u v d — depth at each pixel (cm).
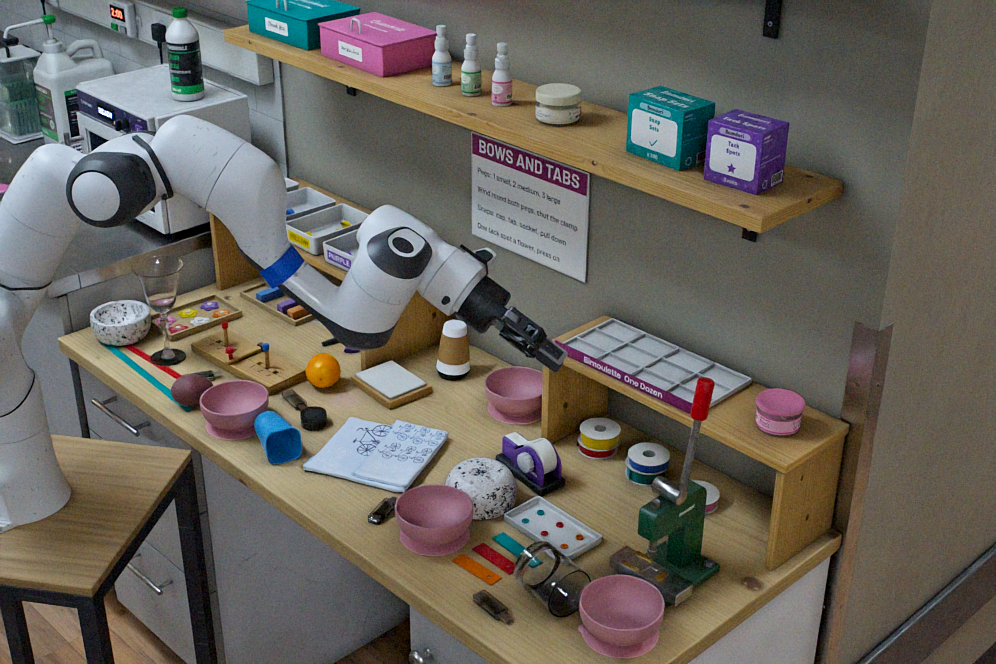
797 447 197.0
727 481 224.2
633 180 192.3
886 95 180.3
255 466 227.3
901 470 218.3
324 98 276.8
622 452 231.9
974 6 179.6
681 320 222.4
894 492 219.5
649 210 219.5
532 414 242.4
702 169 193.2
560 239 237.0
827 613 219.8
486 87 227.5
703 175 191.0
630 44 210.7
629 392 212.2
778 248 202.4
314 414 237.9
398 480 220.7
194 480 227.9
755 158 182.2
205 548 257.3
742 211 179.4
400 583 199.7
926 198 189.7
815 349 203.6
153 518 212.6
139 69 329.5
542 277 244.8
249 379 251.0
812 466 199.6
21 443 201.9
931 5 171.2
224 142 178.9
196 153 177.5
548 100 207.7
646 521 191.4
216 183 177.8
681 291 220.2
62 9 340.0
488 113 215.1
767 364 211.7
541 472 218.4
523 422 240.3
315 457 227.6
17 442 201.5
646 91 196.6
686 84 205.0
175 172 178.6
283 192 182.7
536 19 224.1
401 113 259.5
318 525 212.7
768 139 181.5
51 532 204.5
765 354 211.3
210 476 251.5
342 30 237.3
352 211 267.9
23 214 183.6
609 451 230.1
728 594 197.8
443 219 260.8
